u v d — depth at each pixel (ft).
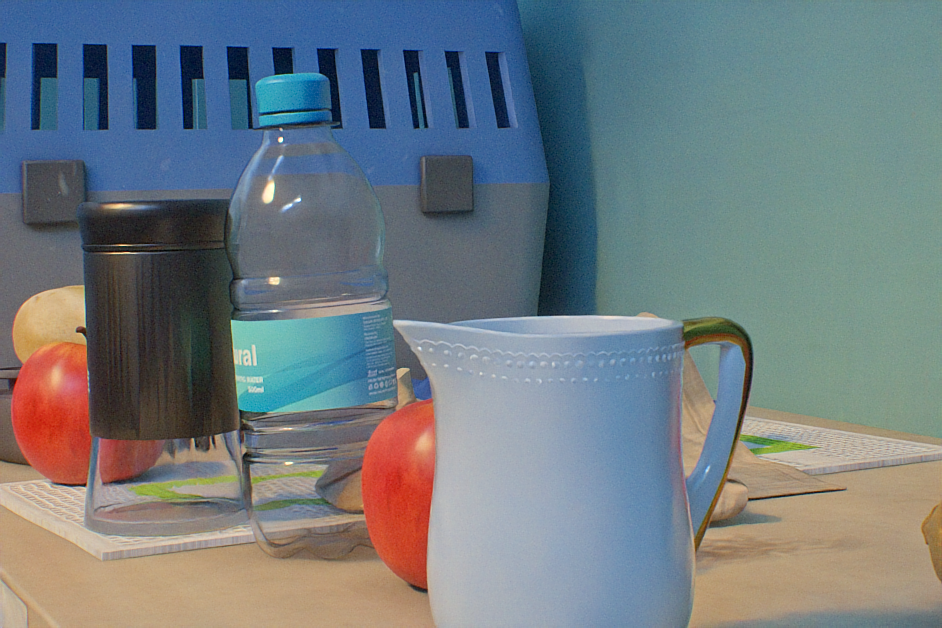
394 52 3.711
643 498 1.400
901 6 3.006
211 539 2.110
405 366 3.755
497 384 1.387
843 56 3.158
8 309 3.348
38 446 2.486
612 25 3.903
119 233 2.111
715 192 3.559
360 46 3.676
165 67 3.479
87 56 4.315
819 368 3.268
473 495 1.407
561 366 1.374
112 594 1.871
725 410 1.556
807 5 3.248
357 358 1.995
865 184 3.119
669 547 1.415
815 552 2.005
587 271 4.060
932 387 2.979
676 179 3.691
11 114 3.333
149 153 3.450
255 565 2.005
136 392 2.122
